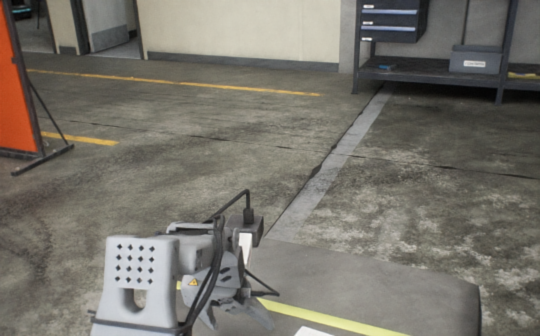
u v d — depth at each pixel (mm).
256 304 598
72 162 3201
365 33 4218
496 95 4323
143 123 3861
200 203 2662
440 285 772
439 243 2265
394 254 2195
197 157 3230
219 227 477
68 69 5589
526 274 2045
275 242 885
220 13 5395
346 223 2442
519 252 2187
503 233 2329
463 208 2550
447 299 743
